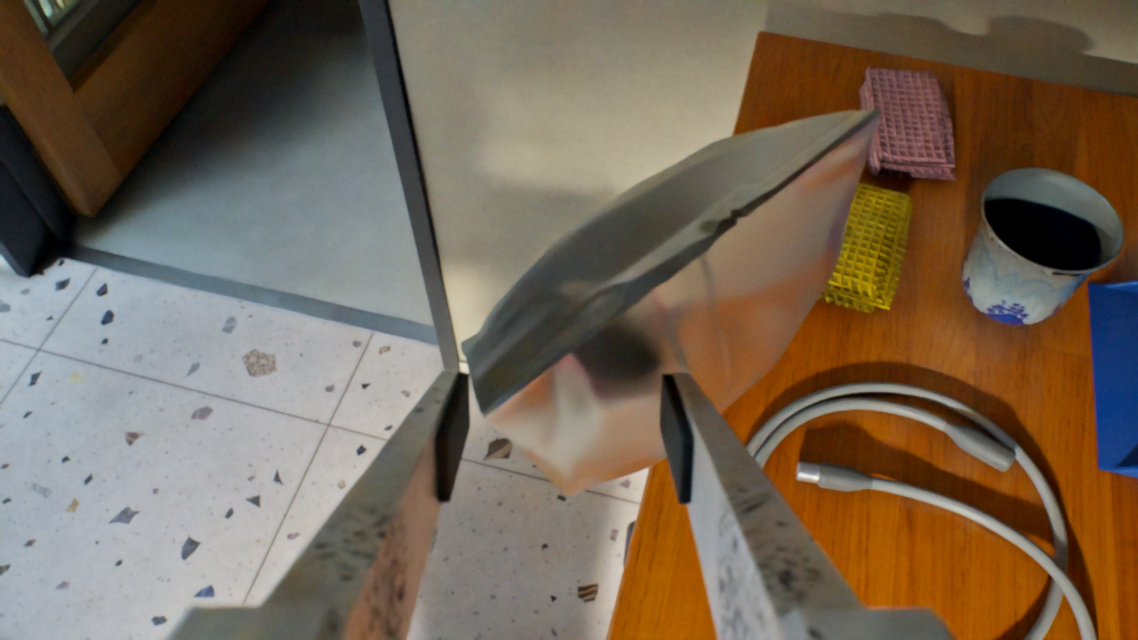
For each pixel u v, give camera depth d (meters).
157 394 1.627
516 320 0.183
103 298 1.751
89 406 1.613
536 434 0.163
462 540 1.469
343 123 2.028
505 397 0.140
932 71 0.765
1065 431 0.568
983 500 0.542
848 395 0.584
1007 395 0.583
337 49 2.176
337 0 2.287
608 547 1.462
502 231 1.261
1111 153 0.709
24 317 1.726
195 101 2.074
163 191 1.913
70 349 1.683
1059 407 0.578
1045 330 0.612
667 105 1.000
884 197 0.651
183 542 1.467
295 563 0.096
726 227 0.144
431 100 1.092
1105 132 0.723
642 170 1.092
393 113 1.116
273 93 2.087
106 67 1.785
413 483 0.122
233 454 1.558
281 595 0.089
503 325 0.186
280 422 1.594
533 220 1.224
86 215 1.859
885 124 0.691
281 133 2.011
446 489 0.144
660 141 1.046
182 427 1.588
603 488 1.521
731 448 0.132
